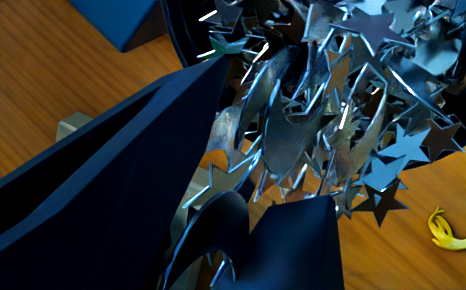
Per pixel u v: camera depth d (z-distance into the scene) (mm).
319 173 173
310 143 110
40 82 364
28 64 363
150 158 69
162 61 346
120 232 61
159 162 70
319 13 111
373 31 110
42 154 80
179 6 167
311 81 111
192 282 365
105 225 60
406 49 155
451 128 162
